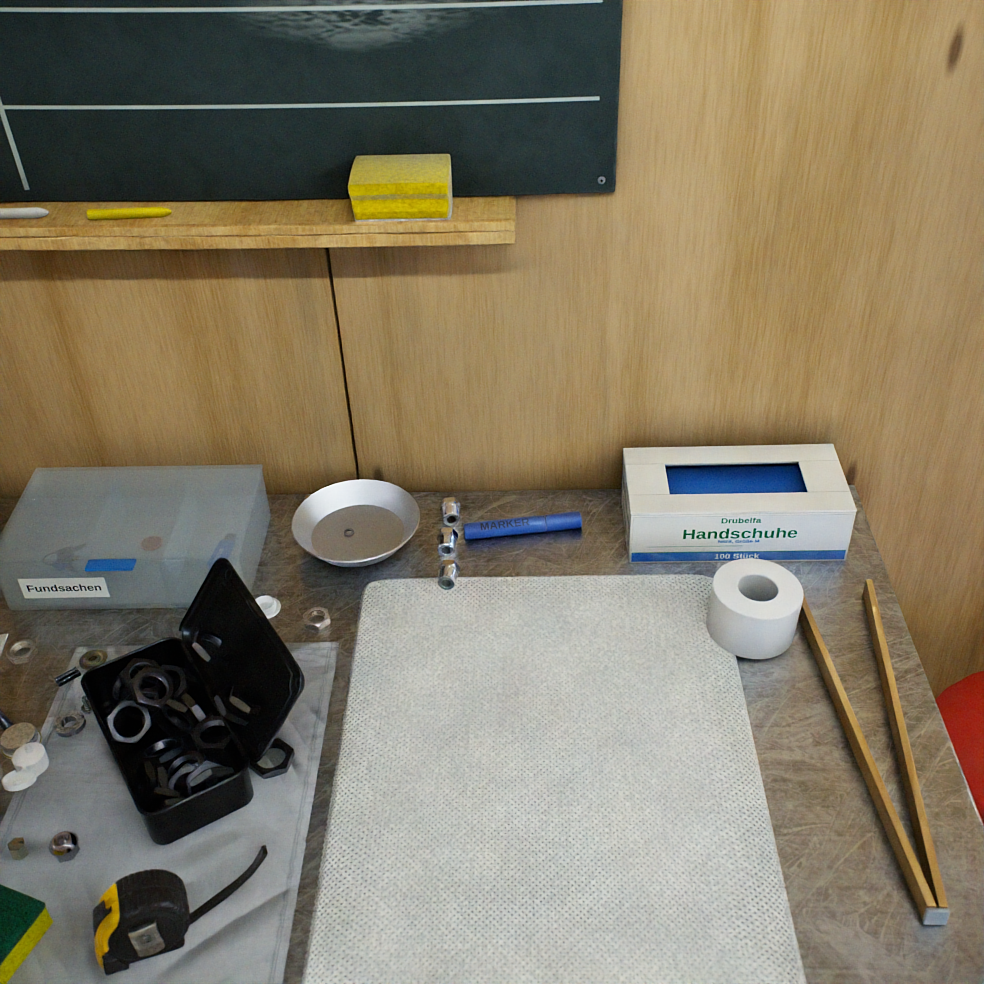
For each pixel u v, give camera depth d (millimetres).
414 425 1375
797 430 1371
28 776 1094
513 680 1180
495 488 1432
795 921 973
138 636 1254
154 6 1080
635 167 1175
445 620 1250
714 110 1139
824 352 1305
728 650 1199
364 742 1127
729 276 1248
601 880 1002
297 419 1373
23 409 1372
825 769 1089
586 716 1140
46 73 1120
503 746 1115
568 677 1186
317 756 1119
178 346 1315
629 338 1297
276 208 1182
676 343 1300
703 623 1234
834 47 1103
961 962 945
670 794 1067
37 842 1059
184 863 1035
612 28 1082
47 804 1090
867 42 1100
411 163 1138
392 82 1116
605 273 1248
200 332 1303
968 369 1316
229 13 1082
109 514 1416
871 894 991
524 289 1261
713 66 1114
